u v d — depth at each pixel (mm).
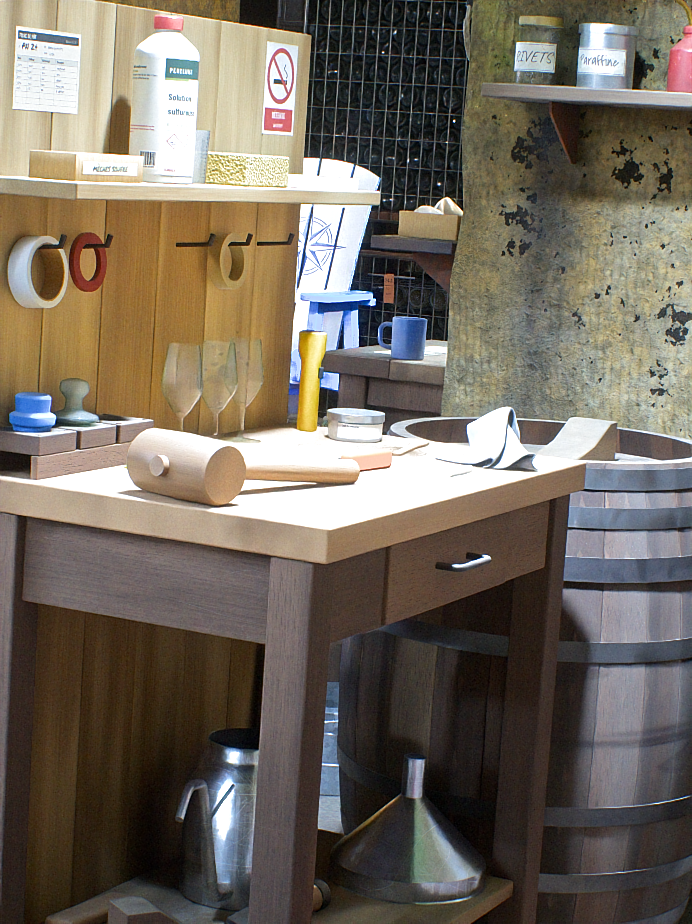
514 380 4218
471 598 3550
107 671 3228
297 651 2685
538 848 3472
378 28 8293
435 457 3300
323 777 4610
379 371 5076
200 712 3487
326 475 2953
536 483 3221
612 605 3532
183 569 2769
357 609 2810
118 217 3108
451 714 3571
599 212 4109
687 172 4025
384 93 8368
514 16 4153
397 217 8351
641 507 3554
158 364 3250
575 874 3591
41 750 3098
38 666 3066
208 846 3082
